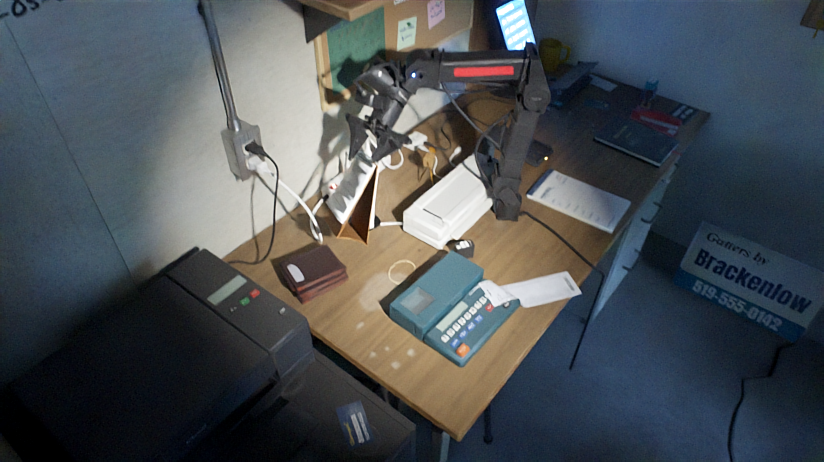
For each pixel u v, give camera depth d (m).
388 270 1.331
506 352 1.171
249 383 1.017
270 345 1.034
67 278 1.057
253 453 0.987
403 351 1.169
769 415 1.884
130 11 0.931
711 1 1.719
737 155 1.920
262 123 1.272
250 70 1.180
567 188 1.547
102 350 1.021
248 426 1.077
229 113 1.163
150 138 1.065
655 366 2.015
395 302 1.196
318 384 1.144
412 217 1.370
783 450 1.798
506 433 1.825
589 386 1.953
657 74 1.943
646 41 1.906
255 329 1.060
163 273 1.238
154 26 0.975
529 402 1.905
